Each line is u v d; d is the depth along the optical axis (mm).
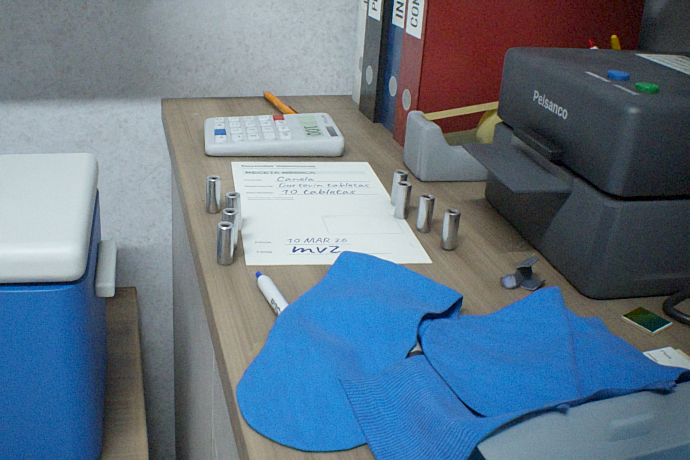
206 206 610
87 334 648
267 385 389
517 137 554
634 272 471
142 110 956
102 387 769
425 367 377
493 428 310
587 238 476
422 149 675
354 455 342
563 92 506
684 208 457
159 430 1147
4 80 914
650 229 460
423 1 712
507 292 491
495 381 375
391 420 359
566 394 363
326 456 342
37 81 921
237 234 546
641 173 444
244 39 943
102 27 910
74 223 644
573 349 397
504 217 607
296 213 610
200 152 752
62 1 891
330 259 533
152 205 1006
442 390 360
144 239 1023
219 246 519
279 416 365
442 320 421
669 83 491
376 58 844
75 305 626
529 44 736
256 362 409
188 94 958
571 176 495
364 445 349
